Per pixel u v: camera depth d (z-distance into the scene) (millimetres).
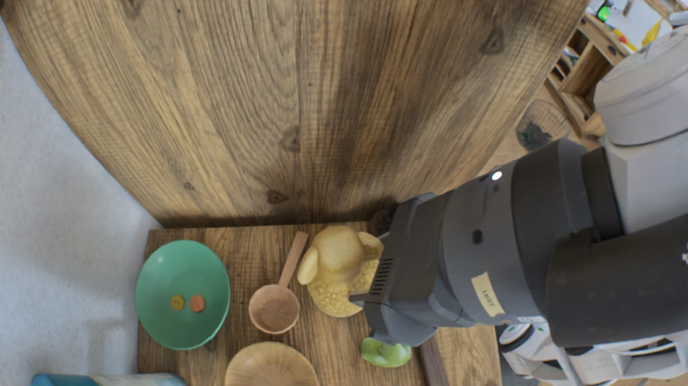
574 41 1753
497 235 106
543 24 143
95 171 221
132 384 155
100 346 189
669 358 211
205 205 325
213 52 153
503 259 103
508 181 111
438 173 313
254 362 257
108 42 120
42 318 120
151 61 145
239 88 183
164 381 205
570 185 82
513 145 1577
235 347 272
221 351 267
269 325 281
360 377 269
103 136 191
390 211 336
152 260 282
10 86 87
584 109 1754
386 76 190
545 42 157
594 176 81
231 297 299
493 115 231
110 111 171
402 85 198
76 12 90
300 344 282
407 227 200
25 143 116
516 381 781
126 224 279
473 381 269
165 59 148
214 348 268
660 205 52
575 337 59
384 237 250
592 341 55
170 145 222
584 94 1825
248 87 184
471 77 192
